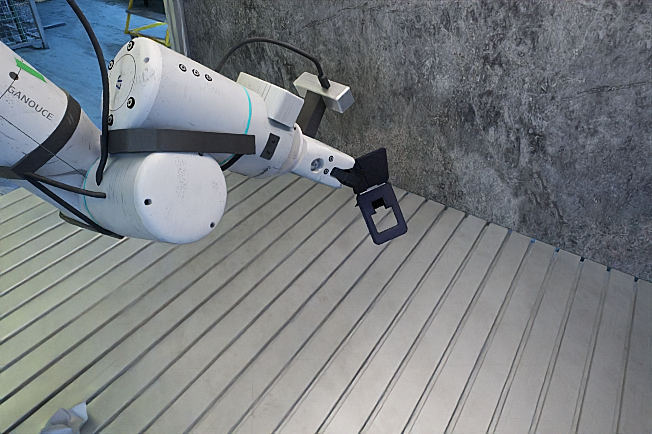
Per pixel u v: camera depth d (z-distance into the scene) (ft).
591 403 2.492
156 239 1.437
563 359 2.712
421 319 2.908
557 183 3.277
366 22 3.470
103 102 1.373
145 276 3.104
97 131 1.641
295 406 2.449
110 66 1.467
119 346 2.655
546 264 3.368
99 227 1.569
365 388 2.507
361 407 2.418
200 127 1.471
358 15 3.478
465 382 2.562
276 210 3.752
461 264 3.346
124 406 2.382
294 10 3.769
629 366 2.692
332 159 1.947
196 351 2.650
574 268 3.346
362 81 3.749
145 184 1.331
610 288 3.198
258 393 2.457
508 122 3.252
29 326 2.740
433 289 3.120
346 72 3.791
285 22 3.878
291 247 3.400
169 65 1.366
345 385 2.517
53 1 19.015
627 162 2.954
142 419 2.318
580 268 3.406
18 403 2.357
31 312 2.823
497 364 2.665
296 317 2.879
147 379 2.496
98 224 1.598
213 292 3.024
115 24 16.824
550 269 3.384
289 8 3.786
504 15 2.922
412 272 3.243
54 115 1.420
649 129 2.794
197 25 4.466
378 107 3.789
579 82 2.877
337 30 3.641
